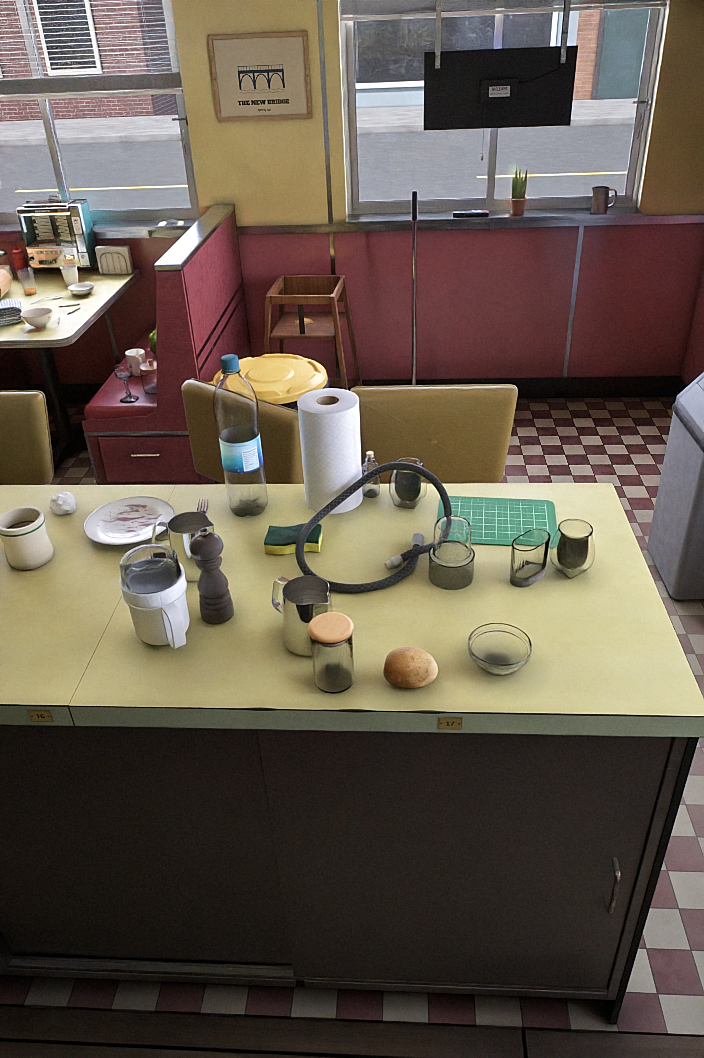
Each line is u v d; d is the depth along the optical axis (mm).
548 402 4310
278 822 1392
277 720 1226
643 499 3446
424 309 4132
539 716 1187
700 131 3608
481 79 3510
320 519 1590
